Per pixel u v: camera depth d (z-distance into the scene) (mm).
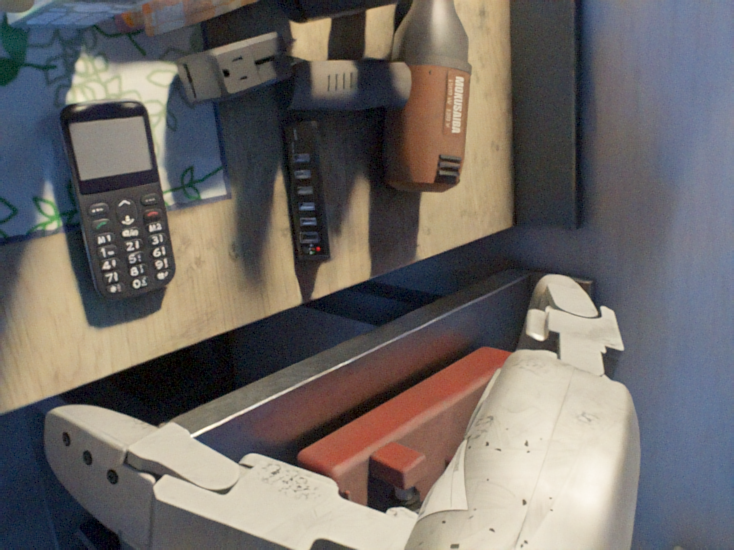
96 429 144
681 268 663
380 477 503
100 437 142
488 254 841
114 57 402
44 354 395
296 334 1229
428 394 593
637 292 705
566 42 668
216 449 474
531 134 726
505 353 668
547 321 188
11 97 363
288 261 526
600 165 698
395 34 555
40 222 383
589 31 669
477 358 662
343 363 561
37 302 388
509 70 721
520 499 114
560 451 122
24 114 369
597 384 145
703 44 595
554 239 764
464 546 109
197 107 448
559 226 730
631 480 126
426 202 645
